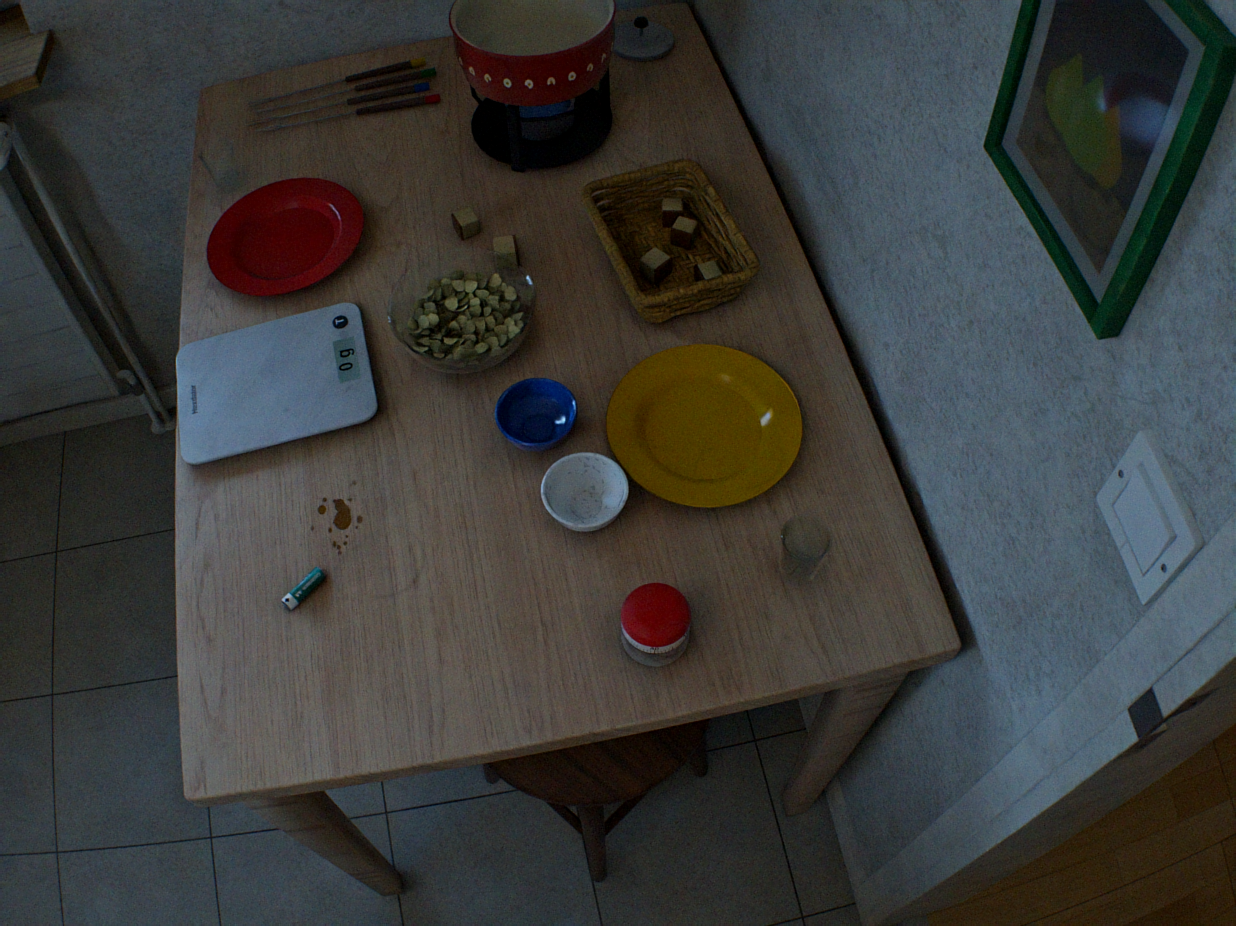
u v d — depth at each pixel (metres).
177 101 1.498
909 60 0.874
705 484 1.060
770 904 1.545
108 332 1.877
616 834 1.616
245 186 1.340
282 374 1.147
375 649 0.993
